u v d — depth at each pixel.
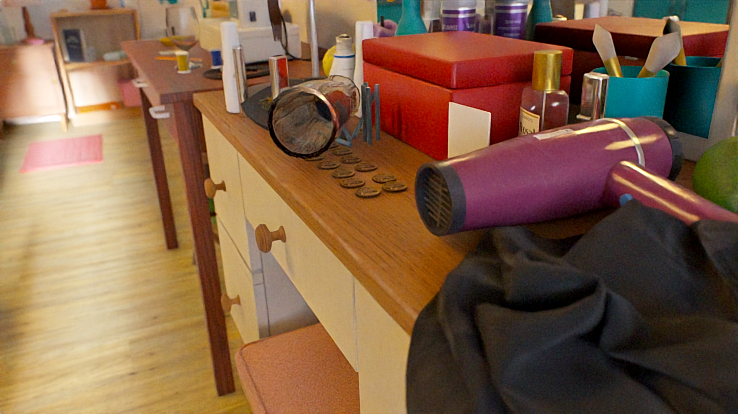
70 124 4.116
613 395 0.299
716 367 0.285
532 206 0.474
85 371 1.580
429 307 0.395
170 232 2.216
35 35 3.897
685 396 0.289
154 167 2.114
